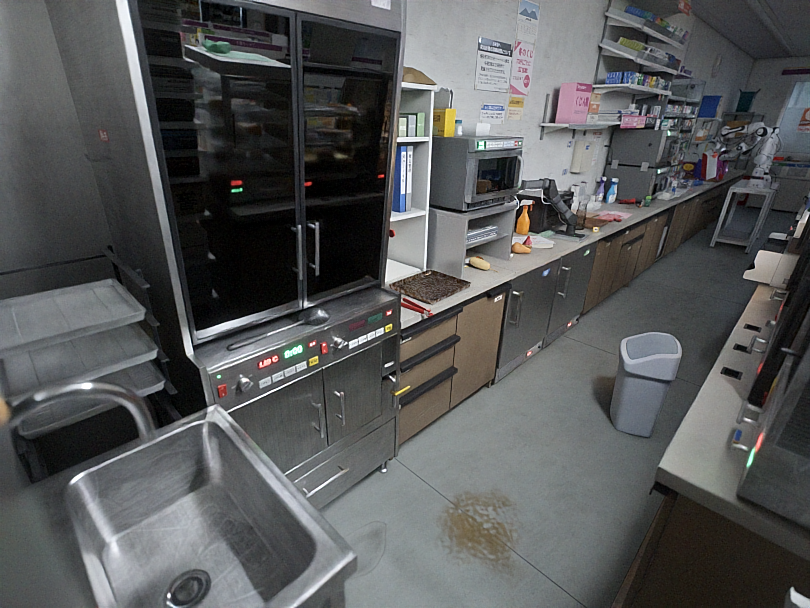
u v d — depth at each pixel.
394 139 1.343
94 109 1.069
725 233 5.490
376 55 1.288
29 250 1.251
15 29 1.094
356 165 1.501
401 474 1.915
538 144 3.186
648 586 1.052
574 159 3.653
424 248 2.112
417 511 1.737
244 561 0.925
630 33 3.732
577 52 3.176
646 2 3.504
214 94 1.466
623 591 1.458
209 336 1.157
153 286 1.168
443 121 1.907
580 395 2.494
